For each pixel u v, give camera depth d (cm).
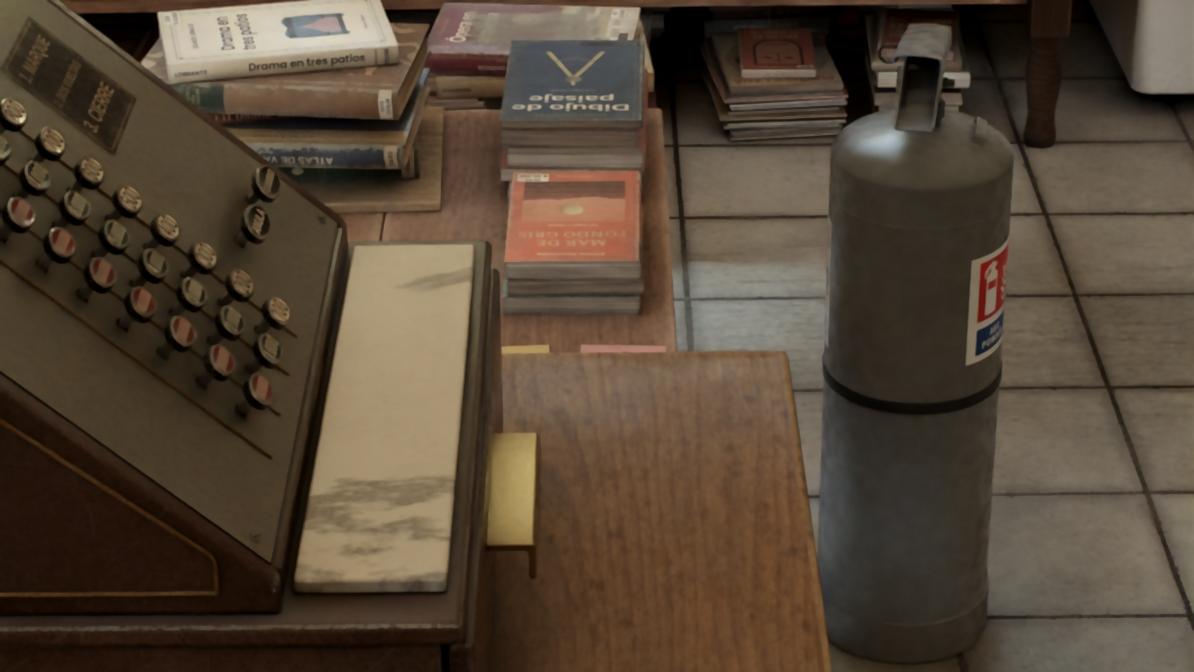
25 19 141.4
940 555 300.4
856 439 296.0
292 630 118.4
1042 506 336.9
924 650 305.4
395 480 127.8
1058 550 327.6
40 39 140.9
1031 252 402.8
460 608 119.5
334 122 241.0
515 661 139.0
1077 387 364.8
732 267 399.1
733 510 152.4
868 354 290.4
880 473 296.0
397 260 149.4
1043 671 304.5
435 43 268.9
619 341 216.1
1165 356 372.6
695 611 143.1
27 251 123.8
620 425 161.3
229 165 146.5
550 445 159.2
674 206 418.8
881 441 294.2
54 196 129.5
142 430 119.6
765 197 421.5
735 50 452.7
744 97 437.8
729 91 439.9
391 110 234.8
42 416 114.5
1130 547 328.0
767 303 388.4
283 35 241.5
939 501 297.0
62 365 118.7
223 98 236.2
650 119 257.2
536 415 162.5
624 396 164.5
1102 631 311.6
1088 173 428.7
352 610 119.3
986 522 304.5
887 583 302.0
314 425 134.4
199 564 117.7
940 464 294.9
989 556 326.5
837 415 297.4
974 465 297.5
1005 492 340.1
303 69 238.1
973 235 283.2
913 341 287.7
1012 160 285.9
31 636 118.4
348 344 140.4
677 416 162.2
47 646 118.8
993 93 459.1
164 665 119.7
